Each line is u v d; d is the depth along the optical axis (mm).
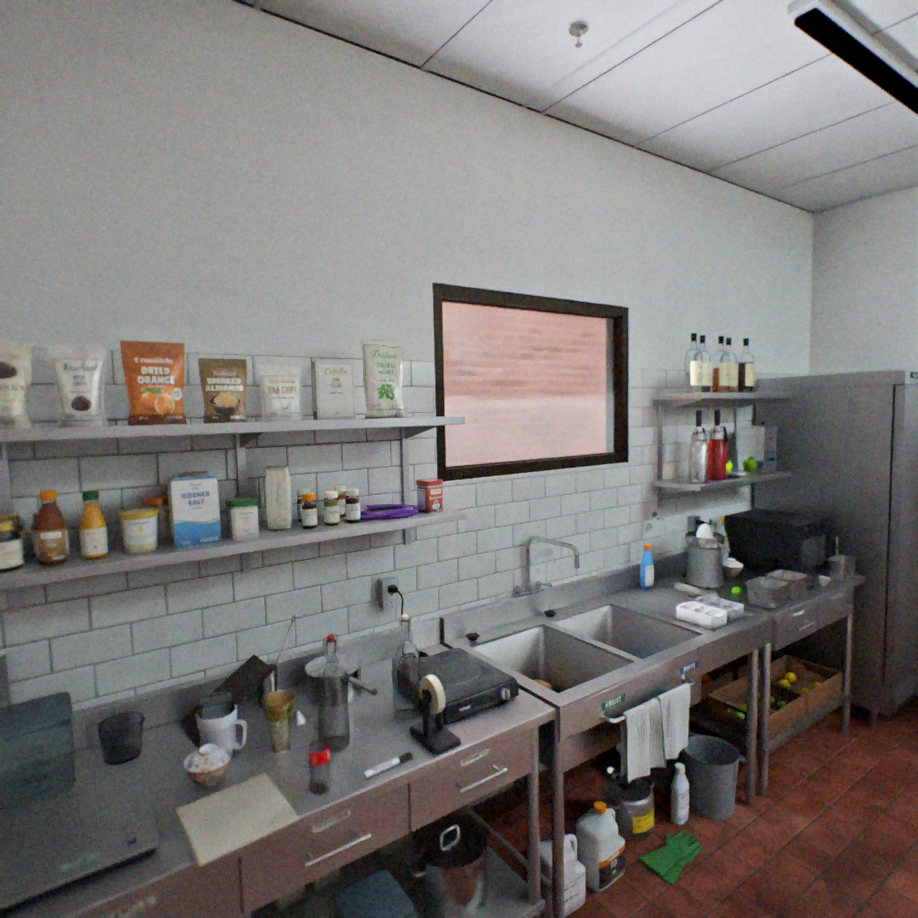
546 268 2651
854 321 3873
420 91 2234
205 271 1832
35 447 1609
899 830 2513
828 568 3399
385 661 2214
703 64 2237
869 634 3248
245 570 1939
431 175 2281
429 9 1896
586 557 2907
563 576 2821
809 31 1949
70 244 1629
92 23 1631
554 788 1935
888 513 3140
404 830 1572
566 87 2376
